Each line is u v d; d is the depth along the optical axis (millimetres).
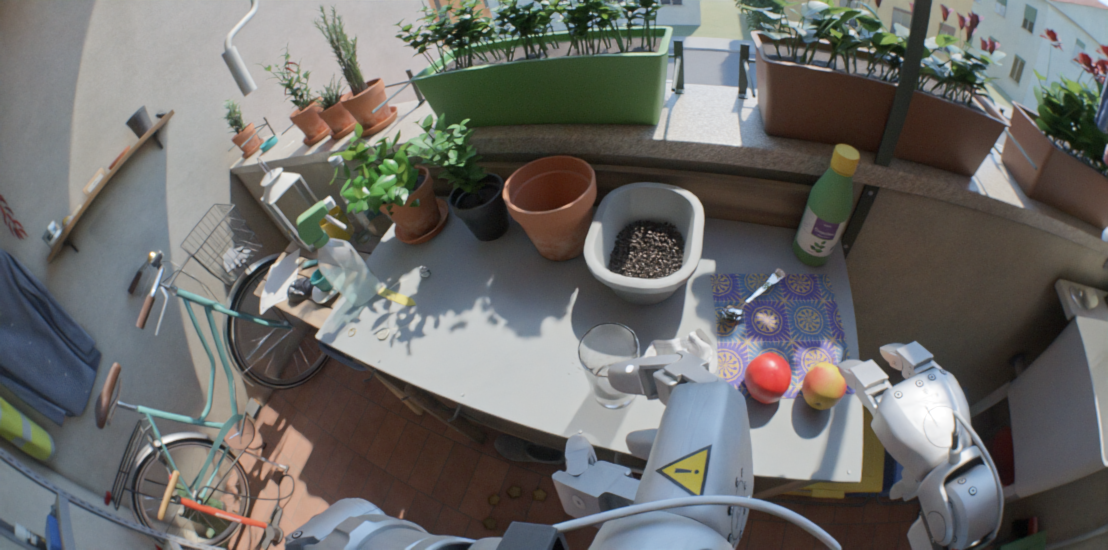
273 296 933
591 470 166
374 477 1208
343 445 1319
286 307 886
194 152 1059
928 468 135
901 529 629
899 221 487
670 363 208
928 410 161
